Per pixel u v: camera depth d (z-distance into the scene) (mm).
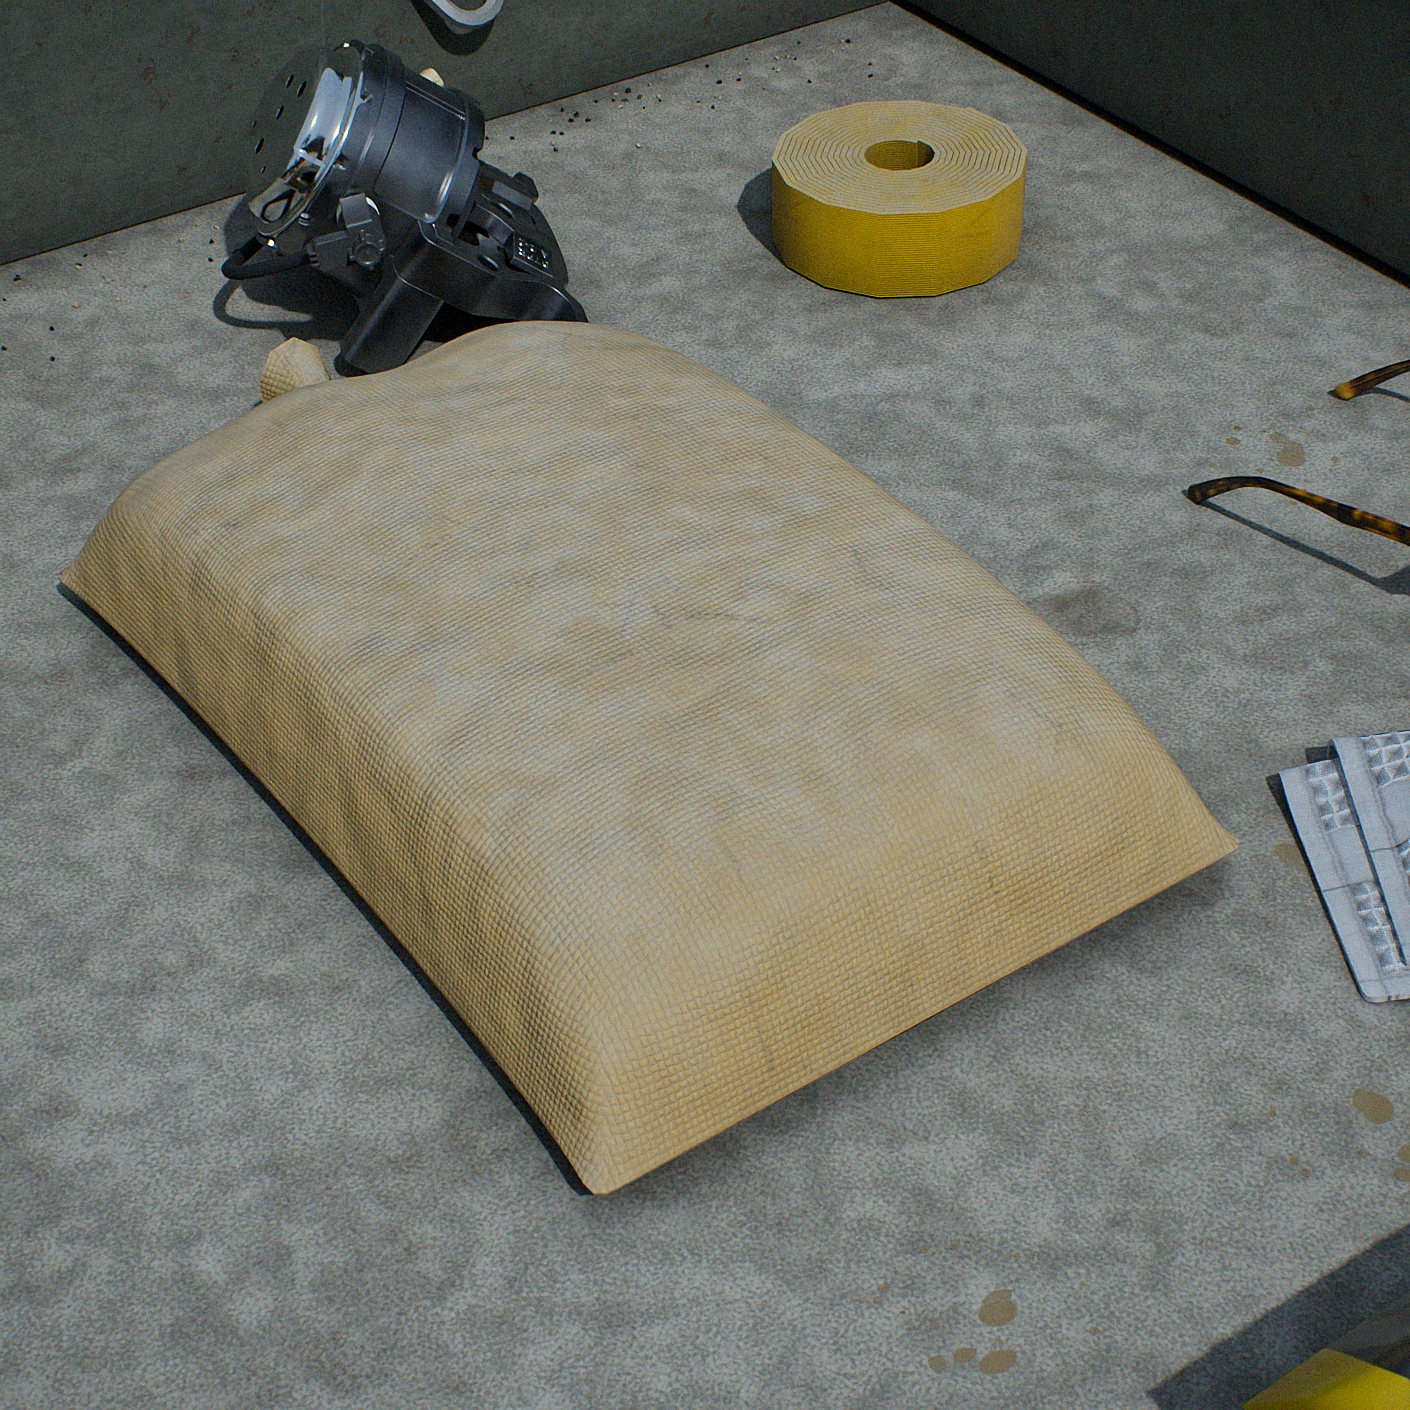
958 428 1194
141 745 1023
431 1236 821
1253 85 1337
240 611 962
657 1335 788
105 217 1360
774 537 957
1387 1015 888
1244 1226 816
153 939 934
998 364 1238
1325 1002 894
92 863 968
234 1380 779
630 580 937
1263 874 946
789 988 835
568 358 1070
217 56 1348
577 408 1035
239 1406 771
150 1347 789
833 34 1547
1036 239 1337
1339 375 1222
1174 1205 823
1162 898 937
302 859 966
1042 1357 778
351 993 909
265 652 949
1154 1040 881
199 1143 855
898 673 894
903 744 872
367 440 1018
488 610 927
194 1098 871
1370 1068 868
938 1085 867
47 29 1288
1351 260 1310
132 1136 858
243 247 1287
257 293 1312
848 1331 787
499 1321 794
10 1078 881
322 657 922
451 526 967
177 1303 802
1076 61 1455
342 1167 845
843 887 844
